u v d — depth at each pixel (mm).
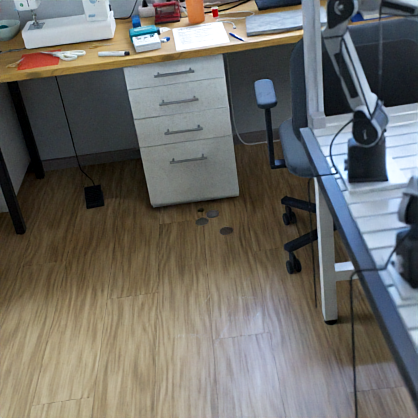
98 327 2467
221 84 2794
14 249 2995
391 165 1661
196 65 2748
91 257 2863
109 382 2225
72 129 3531
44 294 2682
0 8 3213
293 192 3109
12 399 2221
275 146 3533
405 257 1258
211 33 2818
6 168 2951
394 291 1283
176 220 3030
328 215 2099
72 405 2162
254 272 2628
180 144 2921
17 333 2500
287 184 3179
